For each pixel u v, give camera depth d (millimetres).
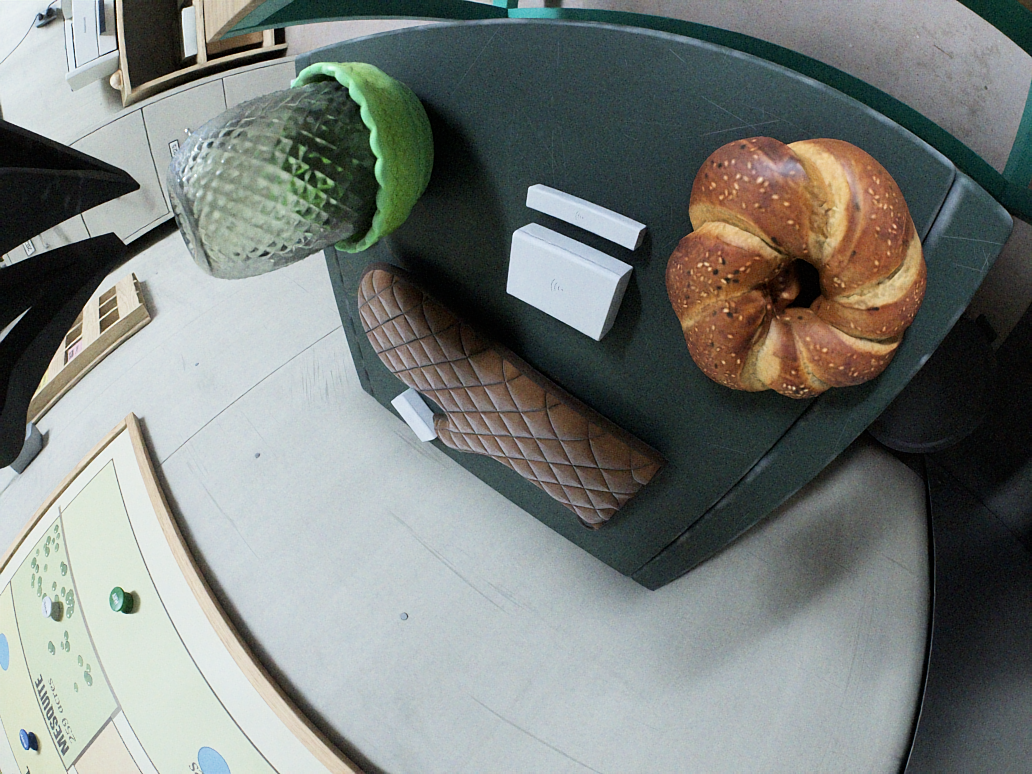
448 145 187
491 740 264
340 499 415
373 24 697
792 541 427
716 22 384
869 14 210
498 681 306
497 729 272
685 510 260
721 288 121
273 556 352
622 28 102
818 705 271
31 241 378
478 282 246
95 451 346
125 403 440
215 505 374
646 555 332
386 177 152
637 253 169
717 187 104
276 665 273
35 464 297
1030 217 131
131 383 471
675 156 129
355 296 364
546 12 425
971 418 307
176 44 593
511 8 453
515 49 129
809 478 177
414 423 415
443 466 464
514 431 278
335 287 382
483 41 133
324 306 653
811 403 158
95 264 56
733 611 364
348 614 329
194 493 376
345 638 311
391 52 159
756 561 408
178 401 466
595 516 288
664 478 253
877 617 339
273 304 648
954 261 76
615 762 253
